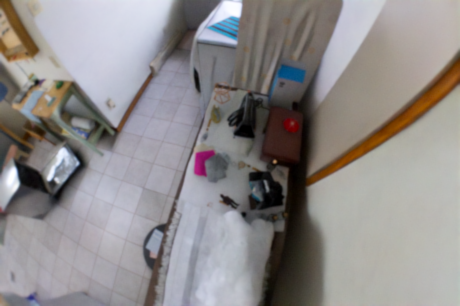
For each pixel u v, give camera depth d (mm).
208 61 1112
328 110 733
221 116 978
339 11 577
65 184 1490
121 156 1652
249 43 861
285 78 800
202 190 808
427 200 222
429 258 171
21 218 1259
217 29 1001
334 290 409
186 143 1738
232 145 900
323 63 951
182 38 2444
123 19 1269
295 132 828
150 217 1434
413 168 278
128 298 1127
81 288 1095
